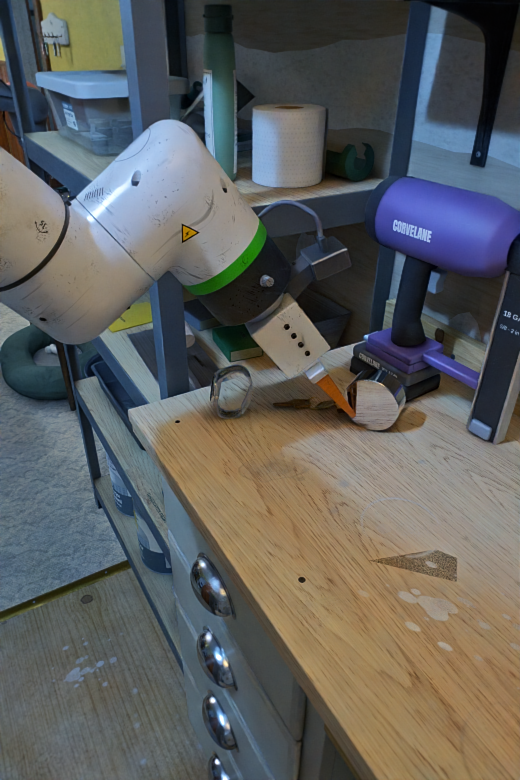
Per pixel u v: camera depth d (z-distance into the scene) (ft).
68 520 5.843
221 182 1.699
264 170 2.651
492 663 1.485
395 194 2.208
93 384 5.193
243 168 3.040
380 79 2.687
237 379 2.698
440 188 2.115
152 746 3.996
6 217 1.356
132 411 2.468
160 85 1.956
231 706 2.613
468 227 1.961
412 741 1.321
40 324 1.663
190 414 2.449
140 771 3.860
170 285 2.344
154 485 4.037
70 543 5.580
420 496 2.020
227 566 1.808
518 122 2.146
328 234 3.371
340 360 2.857
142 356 3.410
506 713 1.376
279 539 1.846
